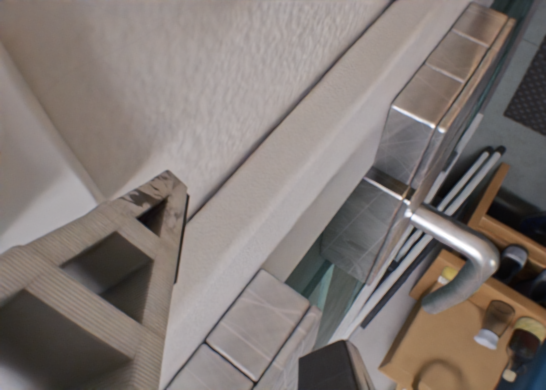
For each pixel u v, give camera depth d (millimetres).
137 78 73
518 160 1464
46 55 56
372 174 211
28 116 52
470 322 1352
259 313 124
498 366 1286
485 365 1290
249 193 115
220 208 112
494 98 1348
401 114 164
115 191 83
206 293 104
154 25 70
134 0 64
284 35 106
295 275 285
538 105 1259
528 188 1524
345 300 795
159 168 92
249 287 128
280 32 104
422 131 164
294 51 115
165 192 55
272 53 106
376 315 1512
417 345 1318
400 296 1661
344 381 76
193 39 79
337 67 138
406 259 1264
